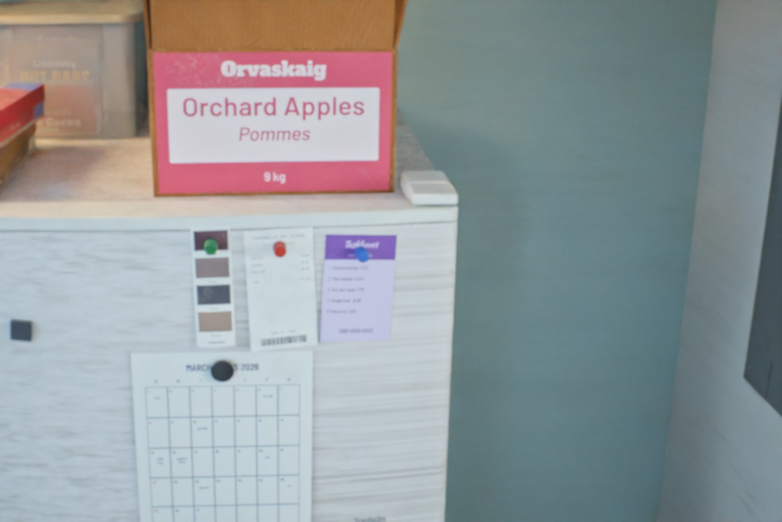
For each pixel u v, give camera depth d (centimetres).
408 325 128.8
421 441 134.5
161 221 119.4
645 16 194.0
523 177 201.5
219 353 125.4
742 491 185.9
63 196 128.9
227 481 130.9
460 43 192.0
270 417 129.0
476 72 194.0
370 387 130.4
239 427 128.9
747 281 184.0
